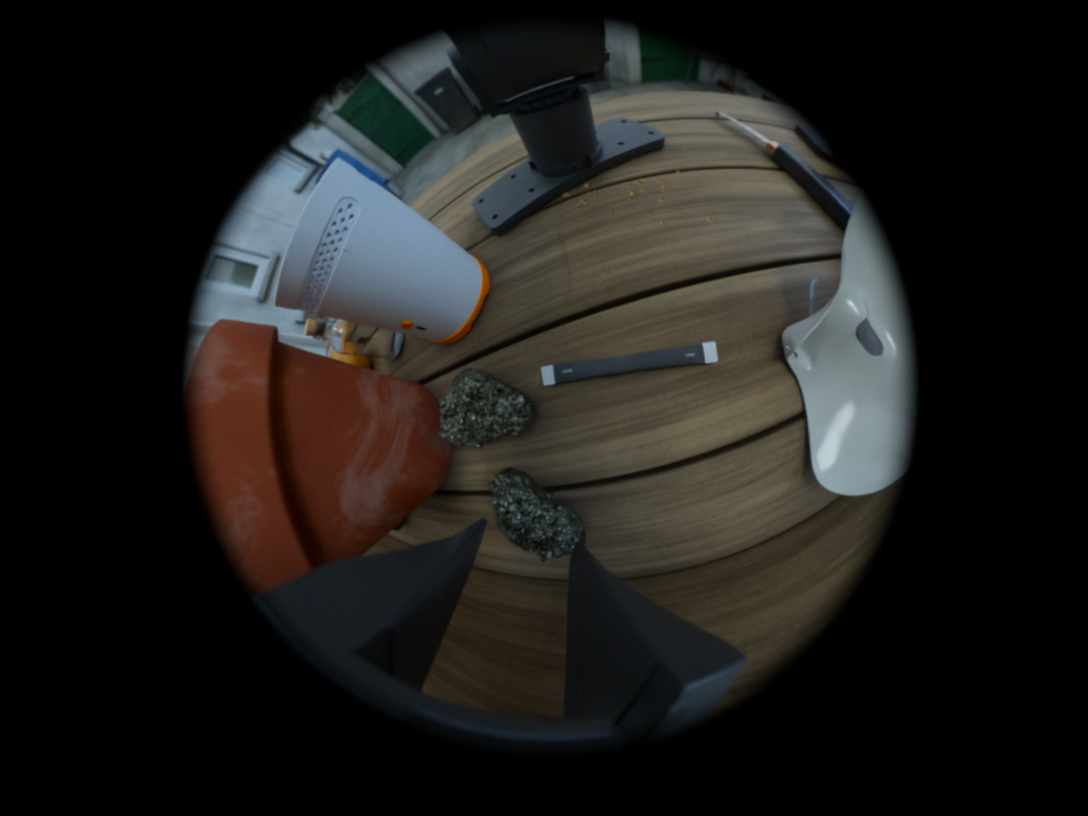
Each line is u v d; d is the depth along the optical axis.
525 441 0.134
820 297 0.060
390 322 0.093
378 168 1.619
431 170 1.574
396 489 0.091
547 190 0.117
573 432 0.124
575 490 0.124
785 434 0.076
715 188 0.083
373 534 0.071
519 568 0.137
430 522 0.173
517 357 0.136
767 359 0.083
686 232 0.097
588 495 0.120
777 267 0.082
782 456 0.076
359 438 0.074
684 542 0.097
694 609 0.059
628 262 0.111
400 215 0.062
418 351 0.171
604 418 0.118
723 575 0.071
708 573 0.079
